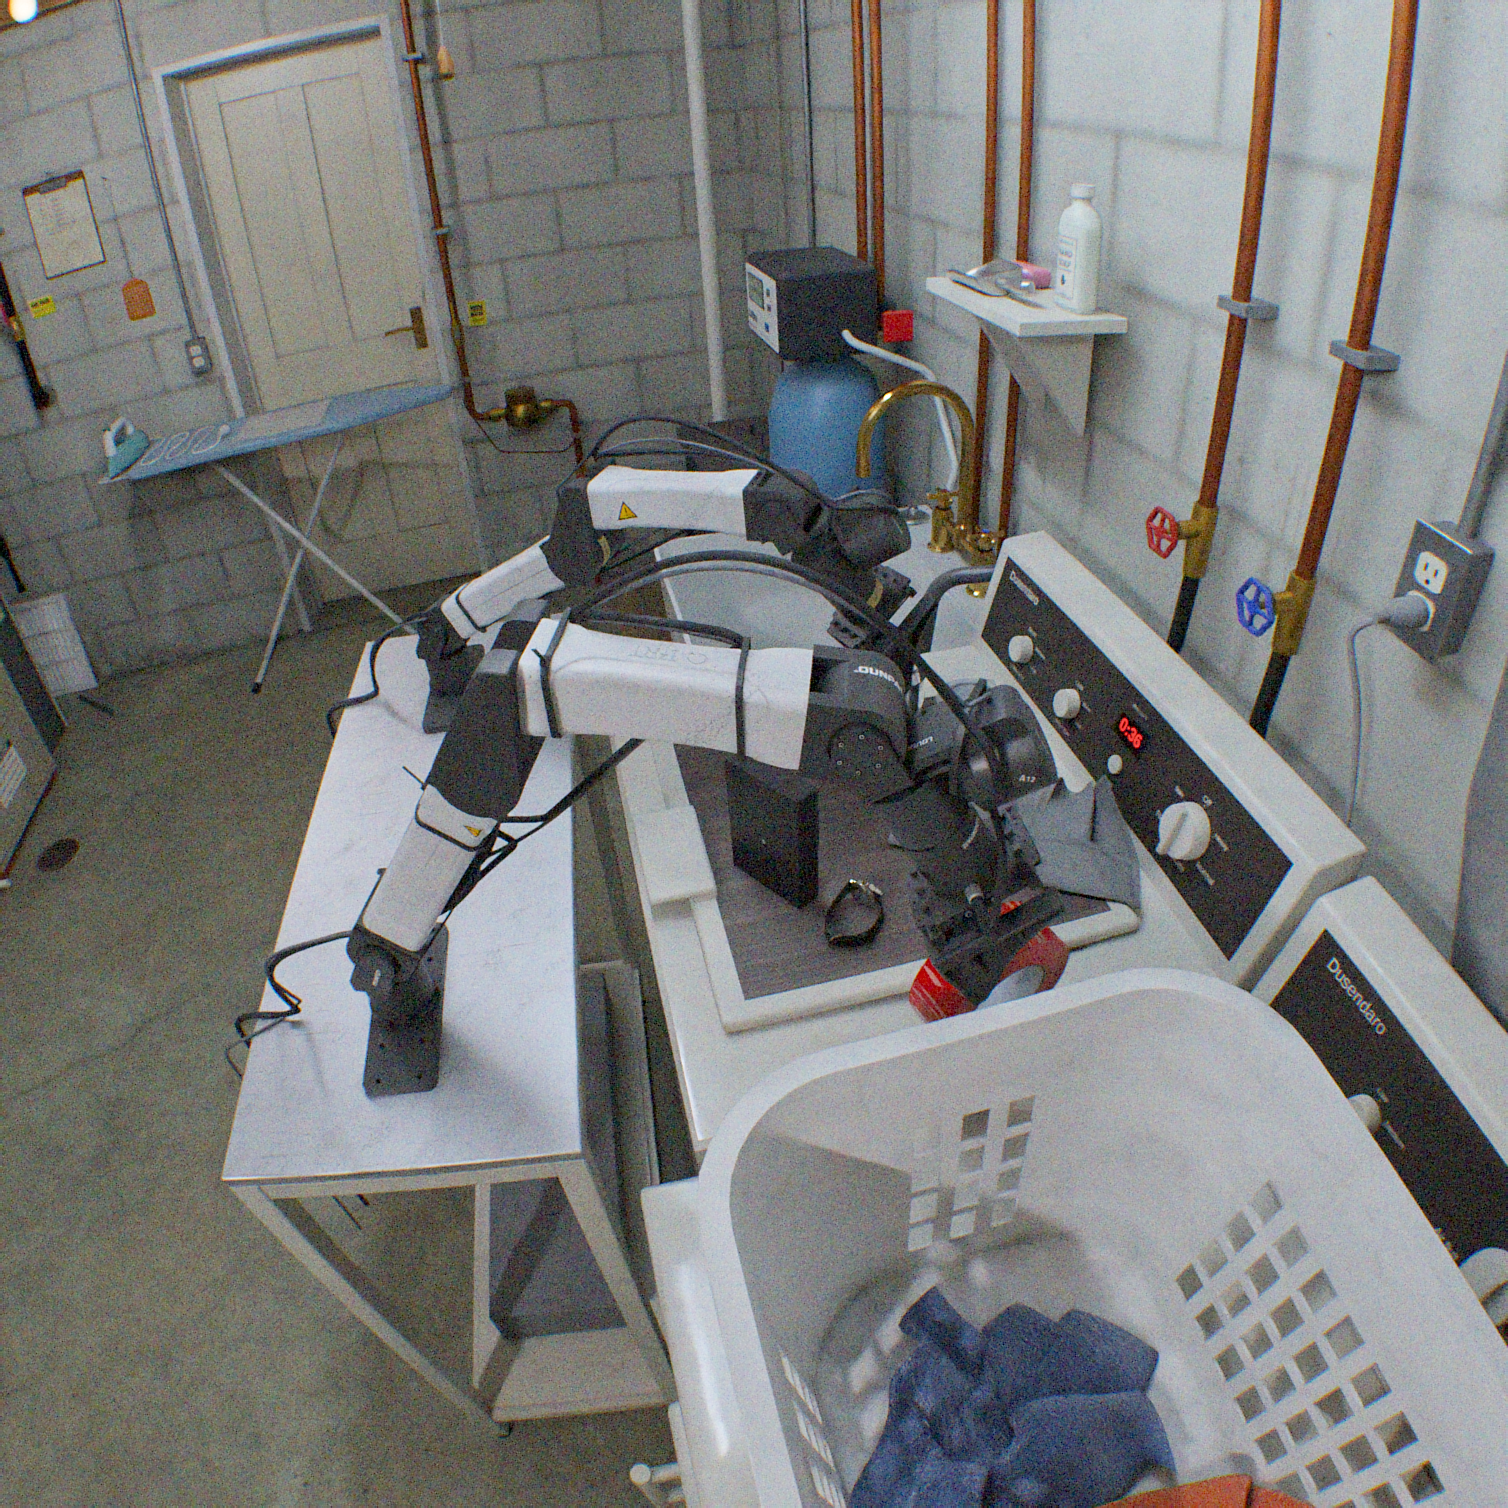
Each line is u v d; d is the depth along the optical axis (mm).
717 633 615
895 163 1745
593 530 1036
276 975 914
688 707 586
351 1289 889
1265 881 829
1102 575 1368
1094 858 1007
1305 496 907
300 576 3396
